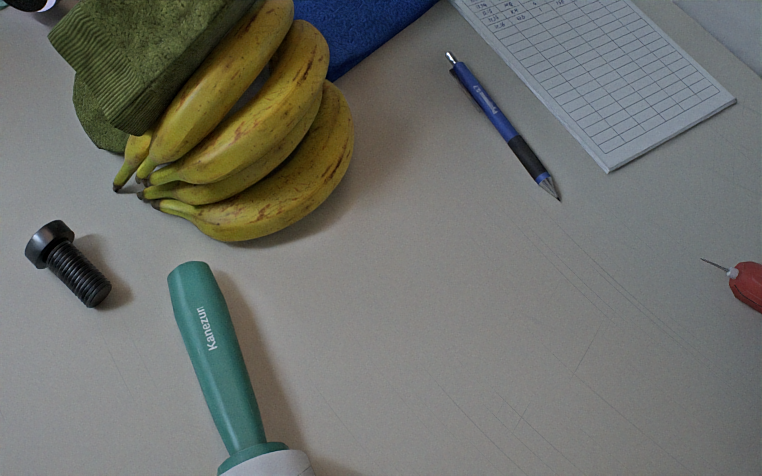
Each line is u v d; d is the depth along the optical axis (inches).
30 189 18.21
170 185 17.46
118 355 15.91
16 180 18.34
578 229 18.37
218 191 16.72
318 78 16.50
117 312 16.49
